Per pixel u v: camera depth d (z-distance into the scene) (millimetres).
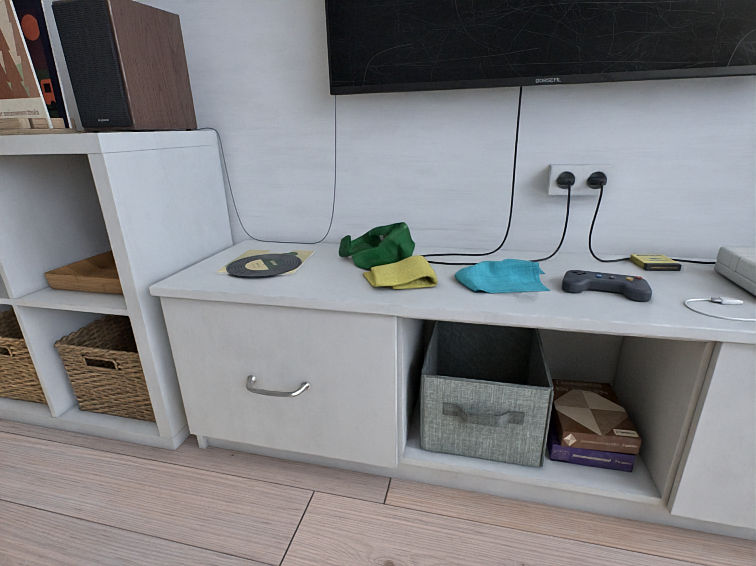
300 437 950
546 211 1034
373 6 895
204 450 1068
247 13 1041
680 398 757
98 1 822
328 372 867
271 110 1112
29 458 1057
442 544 811
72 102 1248
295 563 783
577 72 848
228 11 1050
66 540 840
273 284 880
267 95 1100
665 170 943
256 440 988
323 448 945
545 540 814
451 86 913
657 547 795
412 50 906
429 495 920
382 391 851
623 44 814
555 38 837
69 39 874
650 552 786
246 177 1197
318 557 793
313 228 1202
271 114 1115
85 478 991
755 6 749
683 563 765
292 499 919
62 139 823
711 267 910
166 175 981
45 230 1085
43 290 1075
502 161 1018
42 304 1004
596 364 1105
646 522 845
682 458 758
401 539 823
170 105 990
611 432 859
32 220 1052
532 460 878
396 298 791
